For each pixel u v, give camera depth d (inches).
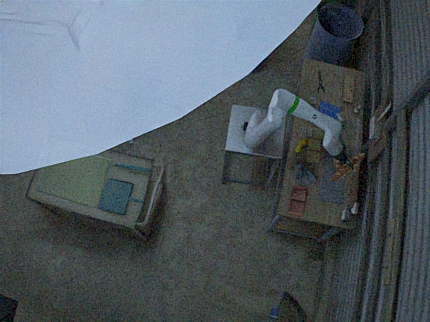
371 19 151.76
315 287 134.47
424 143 84.48
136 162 120.68
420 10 98.53
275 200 140.18
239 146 117.83
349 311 105.75
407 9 107.73
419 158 84.06
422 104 89.31
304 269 137.12
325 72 131.86
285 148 148.56
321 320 125.29
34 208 142.80
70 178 117.65
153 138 156.36
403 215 87.79
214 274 135.72
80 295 130.53
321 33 137.75
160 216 143.68
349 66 168.38
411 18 105.54
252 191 148.68
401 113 93.83
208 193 147.87
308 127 122.88
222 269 136.53
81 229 140.44
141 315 128.84
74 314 127.57
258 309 130.99
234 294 133.01
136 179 118.45
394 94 109.96
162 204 145.57
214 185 149.22
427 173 78.68
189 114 161.19
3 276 131.23
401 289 77.56
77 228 140.52
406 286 74.96
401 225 86.94
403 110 93.92
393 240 80.58
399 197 84.48
